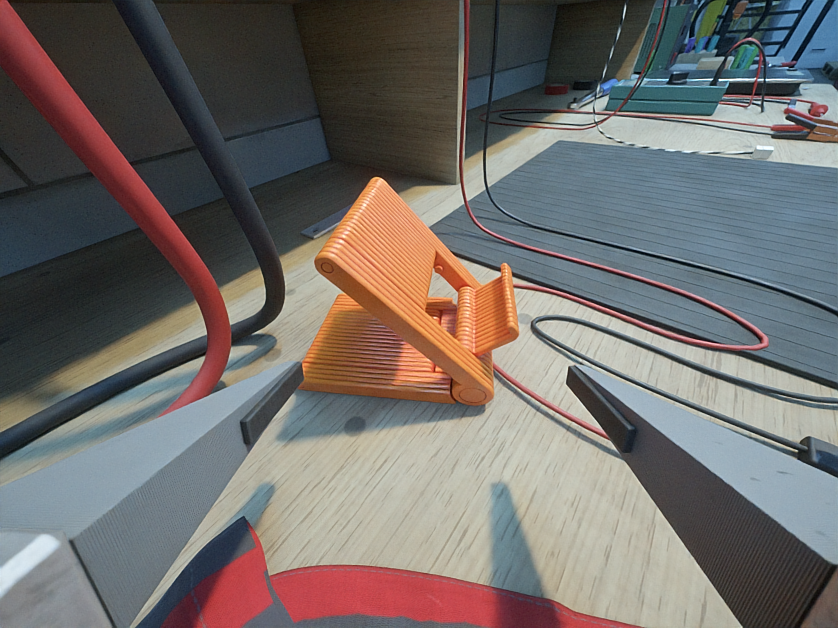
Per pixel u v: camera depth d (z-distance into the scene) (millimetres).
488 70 752
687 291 202
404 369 162
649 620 96
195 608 90
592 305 201
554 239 262
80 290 258
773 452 55
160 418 66
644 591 101
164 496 51
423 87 334
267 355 190
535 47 884
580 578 104
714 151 403
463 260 254
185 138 354
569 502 121
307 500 128
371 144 429
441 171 382
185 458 56
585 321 190
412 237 150
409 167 411
